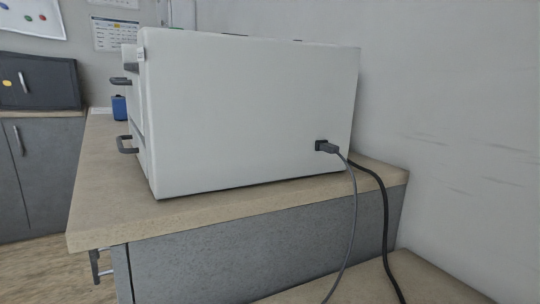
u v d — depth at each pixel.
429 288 0.497
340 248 0.554
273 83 0.434
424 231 0.575
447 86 0.505
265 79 0.426
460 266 0.520
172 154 0.393
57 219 1.900
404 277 0.523
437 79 0.519
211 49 0.379
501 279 0.471
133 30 2.152
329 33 0.746
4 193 1.744
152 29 0.342
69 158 1.836
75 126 1.803
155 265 0.385
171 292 0.408
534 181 0.422
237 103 0.416
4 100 1.687
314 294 0.475
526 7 0.420
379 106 0.636
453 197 0.517
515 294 0.461
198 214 0.392
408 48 0.561
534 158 0.419
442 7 0.499
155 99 0.364
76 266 1.650
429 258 0.571
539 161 0.416
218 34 0.379
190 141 0.400
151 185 0.420
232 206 0.413
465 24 0.472
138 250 0.369
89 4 1.997
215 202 0.414
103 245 0.345
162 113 0.373
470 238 0.499
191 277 0.417
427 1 0.519
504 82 0.436
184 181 0.412
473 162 0.482
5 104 1.693
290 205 0.463
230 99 0.410
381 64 0.619
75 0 1.962
